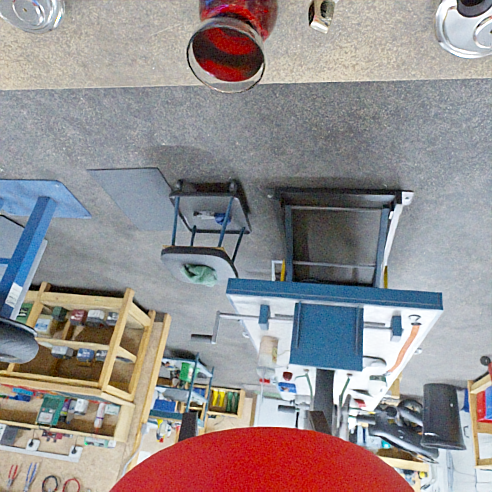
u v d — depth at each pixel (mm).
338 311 1343
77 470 3594
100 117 1795
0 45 413
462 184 1849
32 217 2382
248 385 7260
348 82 1460
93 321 3958
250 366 5874
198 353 5509
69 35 392
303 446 84
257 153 1859
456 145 1650
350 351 1278
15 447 3765
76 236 2889
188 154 1932
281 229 2252
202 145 1863
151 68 412
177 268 2021
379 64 373
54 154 2079
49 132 1932
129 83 433
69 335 4202
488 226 2102
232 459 79
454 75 372
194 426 113
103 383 3300
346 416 1459
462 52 328
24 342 2019
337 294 1345
